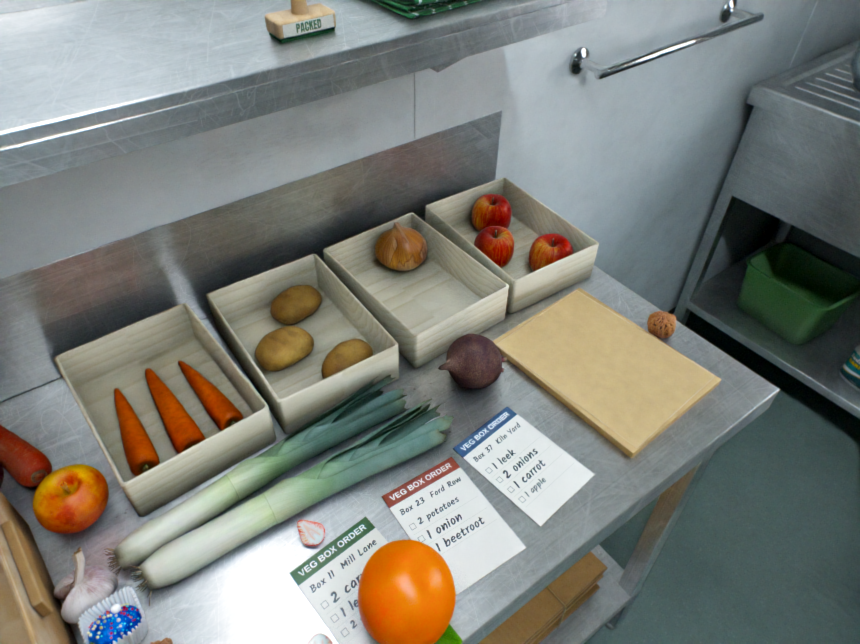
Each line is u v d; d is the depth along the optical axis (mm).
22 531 692
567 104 1248
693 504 1769
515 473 801
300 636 661
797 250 2015
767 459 1881
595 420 851
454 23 657
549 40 1121
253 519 713
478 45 692
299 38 613
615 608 1363
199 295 972
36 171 500
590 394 883
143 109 521
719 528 1719
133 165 806
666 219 1789
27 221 769
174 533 708
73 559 651
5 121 483
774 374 2123
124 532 742
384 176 1060
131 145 531
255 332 974
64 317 862
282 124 897
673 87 1437
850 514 1758
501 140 1191
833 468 1863
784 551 1677
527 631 1222
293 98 595
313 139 942
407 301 1030
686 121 1554
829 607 1576
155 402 849
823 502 1782
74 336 886
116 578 685
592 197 1493
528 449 828
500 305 974
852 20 1777
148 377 886
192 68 561
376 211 1094
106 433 836
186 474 759
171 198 860
